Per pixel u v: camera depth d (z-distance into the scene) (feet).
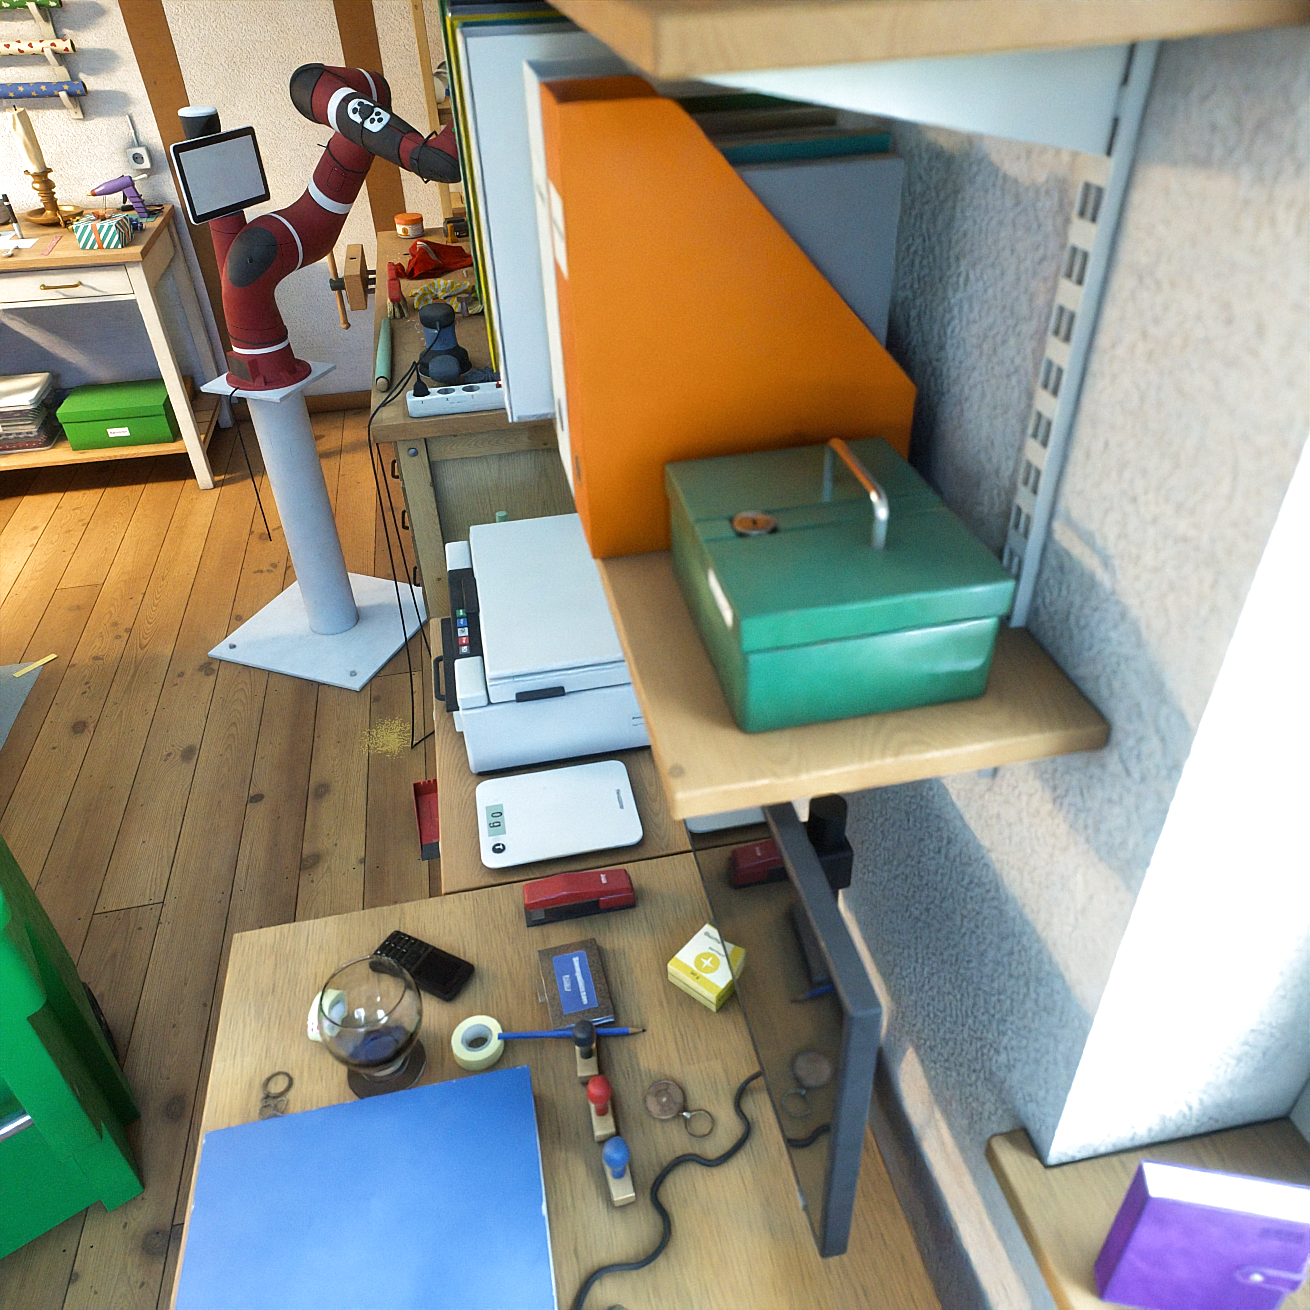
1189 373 1.698
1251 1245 2.142
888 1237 3.232
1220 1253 2.180
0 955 4.425
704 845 3.642
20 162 12.431
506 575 5.392
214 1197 3.222
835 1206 2.620
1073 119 1.726
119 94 12.232
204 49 12.140
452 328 7.806
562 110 2.022
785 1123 2.956
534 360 3.218
